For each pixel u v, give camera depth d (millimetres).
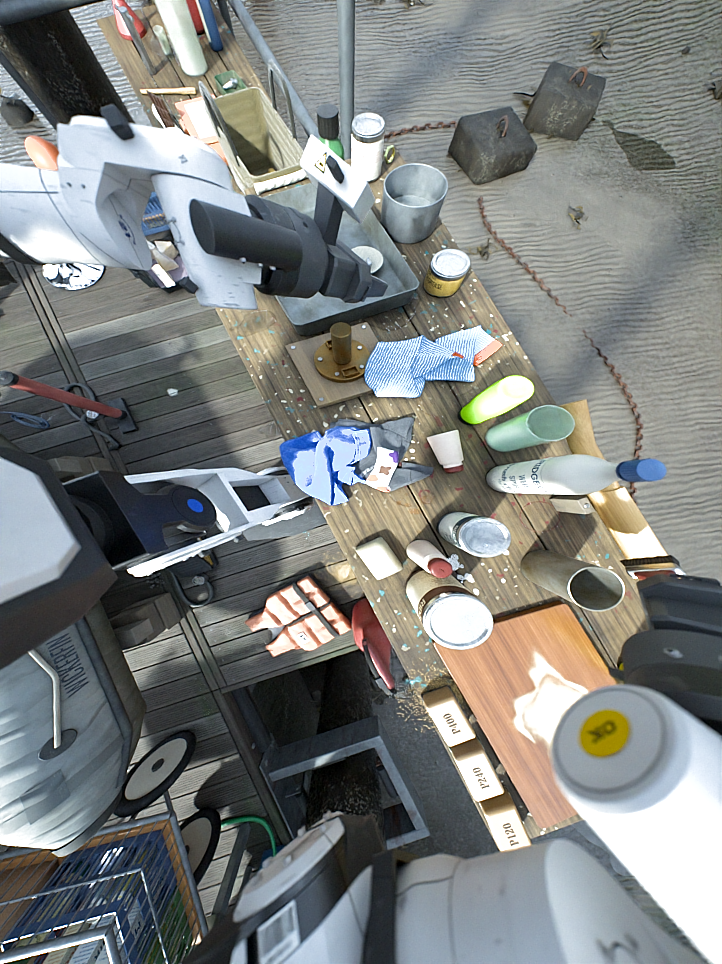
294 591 1148
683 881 60
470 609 338
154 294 1358
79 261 219
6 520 122
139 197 203
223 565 1236
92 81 1102
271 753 1272
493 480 445
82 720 690
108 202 192
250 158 797
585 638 436
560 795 415
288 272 250
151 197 1379
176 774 970
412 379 466
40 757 618
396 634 449
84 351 1330
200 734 1171
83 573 145
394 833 1187
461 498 470
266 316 501
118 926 652
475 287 507
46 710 653
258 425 1298
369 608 1104
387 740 1272
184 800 1147
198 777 1154
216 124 658
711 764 69
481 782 400
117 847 793
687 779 66
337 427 463
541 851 99
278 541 1247
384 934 108
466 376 480
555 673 430
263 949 112
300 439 471
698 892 58
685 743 73
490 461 476
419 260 512
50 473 165
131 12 849
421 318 501
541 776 417
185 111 782
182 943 761
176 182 173
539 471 337
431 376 479
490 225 2387
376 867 129
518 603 454
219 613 1217
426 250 514
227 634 1209
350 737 1247
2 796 578
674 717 80
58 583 132
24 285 1366
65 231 191
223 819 1140
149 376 1319
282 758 1247
